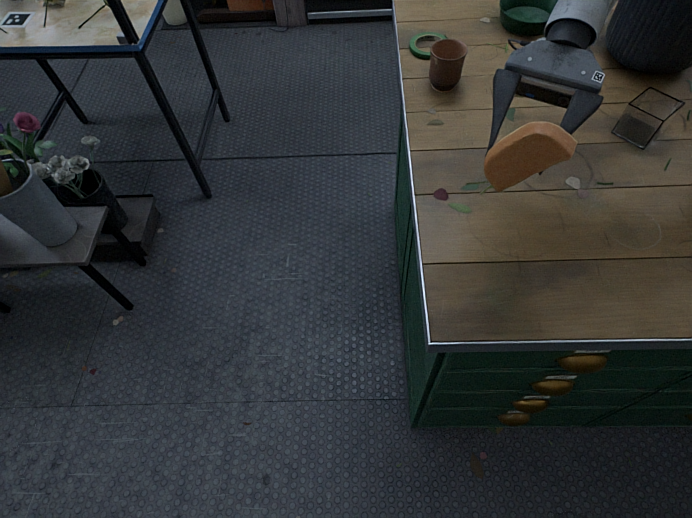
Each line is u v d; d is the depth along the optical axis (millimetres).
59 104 2220
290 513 1381
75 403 1598
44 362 1688
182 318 1764
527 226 837
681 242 804
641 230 821
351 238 1943
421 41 1180
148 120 2424
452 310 749
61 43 1454
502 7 1210
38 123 1181
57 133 2393
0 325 1782
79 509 1415
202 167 2220
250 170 2195
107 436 1531
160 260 1922
